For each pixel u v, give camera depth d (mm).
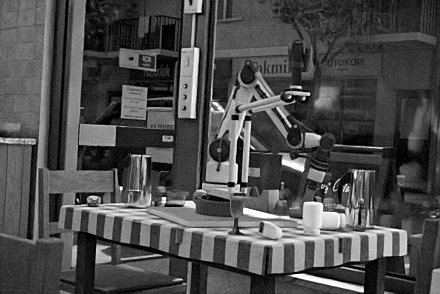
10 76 4322
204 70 3265
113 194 3094
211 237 1986
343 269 2696
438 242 1715
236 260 1916
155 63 4509
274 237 1944
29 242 1104
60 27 4078
